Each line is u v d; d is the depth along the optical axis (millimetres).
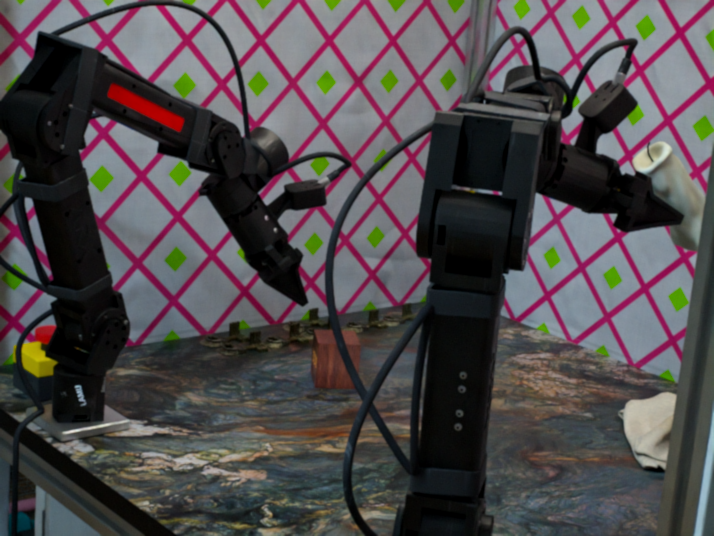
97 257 1608
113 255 1917
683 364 902
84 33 1807
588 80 2085
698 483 902
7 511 1845
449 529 1176
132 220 1922
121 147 1883
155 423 1697
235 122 1990
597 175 1417
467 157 1132
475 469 1161
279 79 2020
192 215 1982
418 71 2183
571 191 1416
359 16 2083
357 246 2193
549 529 1497
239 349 1972
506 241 1096
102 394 1658
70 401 1637
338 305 2198
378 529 1463
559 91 1418
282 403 1799
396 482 1585
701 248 883
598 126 1413
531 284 2216
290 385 1867
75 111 1514
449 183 1111
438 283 1119
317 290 2163
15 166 1792
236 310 2074
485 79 2237
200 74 1933
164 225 1957
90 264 1602
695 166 1951
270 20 1985
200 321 2037
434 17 2177
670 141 1980
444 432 1156
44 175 1537
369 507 1514
